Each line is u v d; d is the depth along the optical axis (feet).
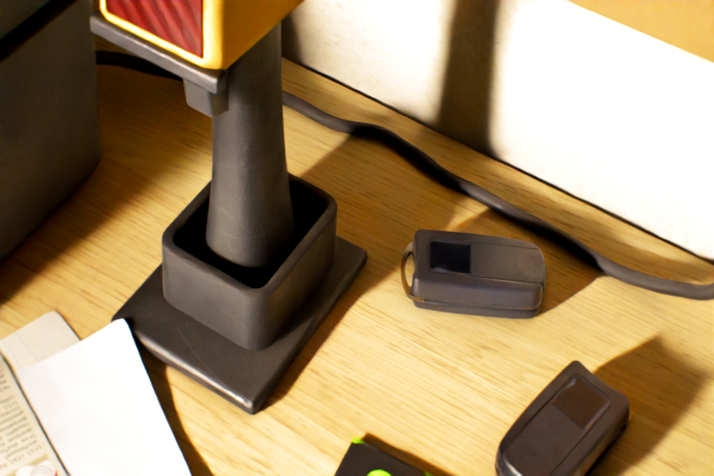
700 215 2.380
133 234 2.332
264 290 2.084
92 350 2.116
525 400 2.130
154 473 1.969
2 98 2.106
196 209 2.208
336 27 2.650
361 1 2.591
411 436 2.061
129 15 1.789
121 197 2.397
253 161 2.058
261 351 2.125
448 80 2.556
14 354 2.115
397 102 2.644
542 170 2.524
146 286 2.207
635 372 2.191
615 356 2.213
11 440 1.988
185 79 1.777
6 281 2.229
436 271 2.239
